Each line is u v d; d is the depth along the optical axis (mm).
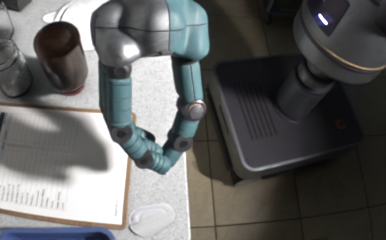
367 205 1554
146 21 347
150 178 585
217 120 1533
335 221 1497
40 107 613
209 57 1840
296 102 1291
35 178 548
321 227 1477
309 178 1587
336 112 1447
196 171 1534
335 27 822
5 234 462
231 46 1898
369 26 744
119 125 393
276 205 1504
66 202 538
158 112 646
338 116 1439
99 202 547
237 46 1904
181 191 581
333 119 1428
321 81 1142
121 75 367
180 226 552
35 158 565
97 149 590
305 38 953
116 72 363
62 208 532
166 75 687
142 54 366
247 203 1493
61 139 589
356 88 1892
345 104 1475
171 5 356
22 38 686
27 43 681
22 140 576
